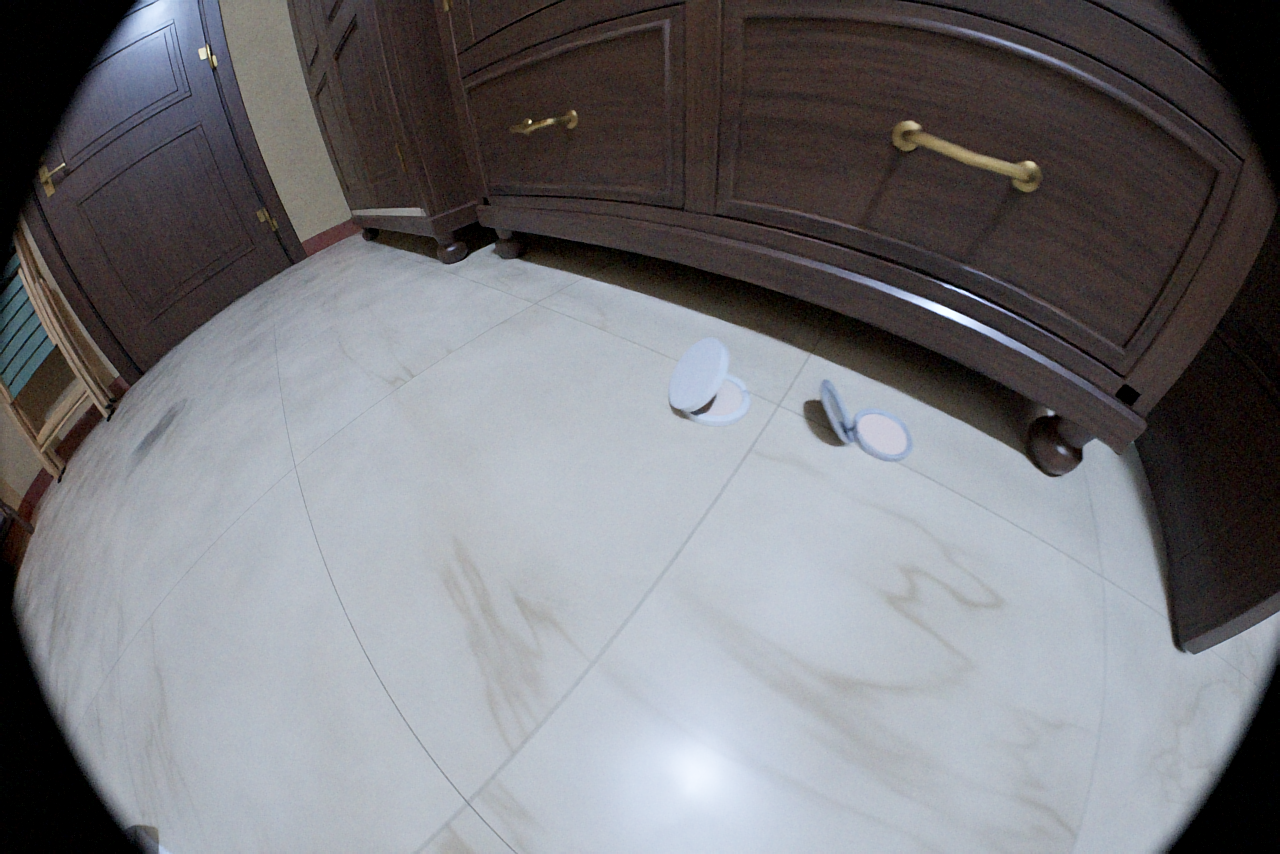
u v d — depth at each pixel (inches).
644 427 12.38
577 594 8.37
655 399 13.38
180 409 15.02
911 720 5.58
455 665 6.93
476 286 22.14
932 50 4.99
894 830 3.85
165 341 25.48
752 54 7.95
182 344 26.98
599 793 5.15
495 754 5.58
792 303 18.83
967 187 6.97
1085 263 5.52
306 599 7.51
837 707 6.14
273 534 8.91
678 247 14.98
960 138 6.21
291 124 29.12
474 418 12.93
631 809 4.92
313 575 8.10
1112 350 5.87
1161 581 5.27
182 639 5.16
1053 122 4.05
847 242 10.64
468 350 16.37
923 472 10.53
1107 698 3.86
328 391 14.76
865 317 11.69
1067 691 4.64
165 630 5.03
